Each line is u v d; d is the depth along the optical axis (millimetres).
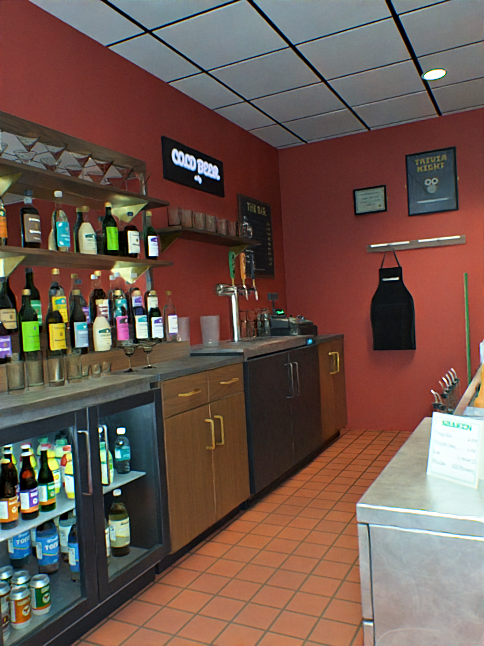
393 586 854
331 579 2359
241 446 3088
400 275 4861
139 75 3437
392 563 853
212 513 2779
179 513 2518
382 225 4971
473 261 4639
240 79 3718
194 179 3917
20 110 2597
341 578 2362
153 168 3530
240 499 3053
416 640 842
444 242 4719
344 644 1902
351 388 5179
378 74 3767
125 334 2800
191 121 3969
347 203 5108
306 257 5319
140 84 3442
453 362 4752
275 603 2192
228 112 4320
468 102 4407
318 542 2736
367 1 2848
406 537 841
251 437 3173
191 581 2412
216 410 2856
